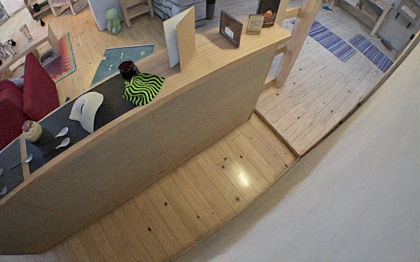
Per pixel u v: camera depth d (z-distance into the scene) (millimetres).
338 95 1875
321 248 147
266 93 1821
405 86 299
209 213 1328
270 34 873
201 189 1416
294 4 2953
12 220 557
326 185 319
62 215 854
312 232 196
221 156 1554
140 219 1275
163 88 672
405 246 62
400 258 59
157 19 2540
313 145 1282
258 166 1521
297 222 272
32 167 491
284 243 232
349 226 140
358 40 2562
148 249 1169
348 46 2408
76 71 1997
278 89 1856
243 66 949
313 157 855
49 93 1525
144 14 2627
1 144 1012
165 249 1179
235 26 726
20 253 782
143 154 975
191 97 870
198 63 741
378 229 99
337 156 440
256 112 1751
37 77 1338
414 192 90
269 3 771
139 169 1074
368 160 231
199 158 1539
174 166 1406
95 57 2118
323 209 233
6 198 420
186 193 1396
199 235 1245
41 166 498
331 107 1784
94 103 576
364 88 1976
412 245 58
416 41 422
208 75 727
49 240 962
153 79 683
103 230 1202
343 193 220
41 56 2065
